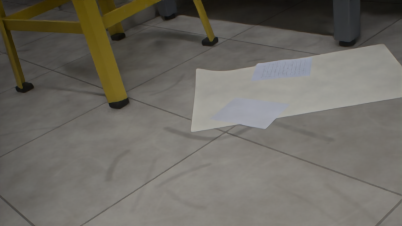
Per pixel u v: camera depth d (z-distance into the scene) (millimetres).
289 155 671
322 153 660
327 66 888
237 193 621
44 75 1140
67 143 827
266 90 853
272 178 634
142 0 911
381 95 762
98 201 665
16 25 955
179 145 751
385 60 864
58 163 775
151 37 1230
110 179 706
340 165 630
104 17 847
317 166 638
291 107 784
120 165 734
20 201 702
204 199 624
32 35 1464
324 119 734
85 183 710
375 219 535
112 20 863
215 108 831
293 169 642
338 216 551
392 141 653
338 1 897
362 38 969
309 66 901
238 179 647
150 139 784
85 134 843
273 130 735
